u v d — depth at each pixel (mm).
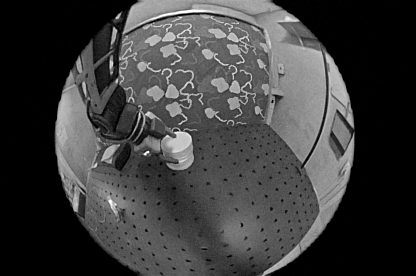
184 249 102
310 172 375
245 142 406
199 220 181
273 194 206
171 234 137
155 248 74
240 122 512
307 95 344
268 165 298
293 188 191
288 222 96
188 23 155
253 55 292
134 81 279
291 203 149
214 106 434
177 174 299
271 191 217
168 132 284
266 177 262
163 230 143
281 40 220
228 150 375
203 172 304
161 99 366
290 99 586
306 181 179
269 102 442
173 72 310
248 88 402
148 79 298
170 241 115
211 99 412
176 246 103
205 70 330
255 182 256
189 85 358
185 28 177
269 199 197
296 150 613
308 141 442
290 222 88
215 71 338
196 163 334
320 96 174
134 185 246
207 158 350
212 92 394
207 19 143
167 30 162
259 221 150
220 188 257
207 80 358
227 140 422
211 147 393
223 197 233
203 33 211
